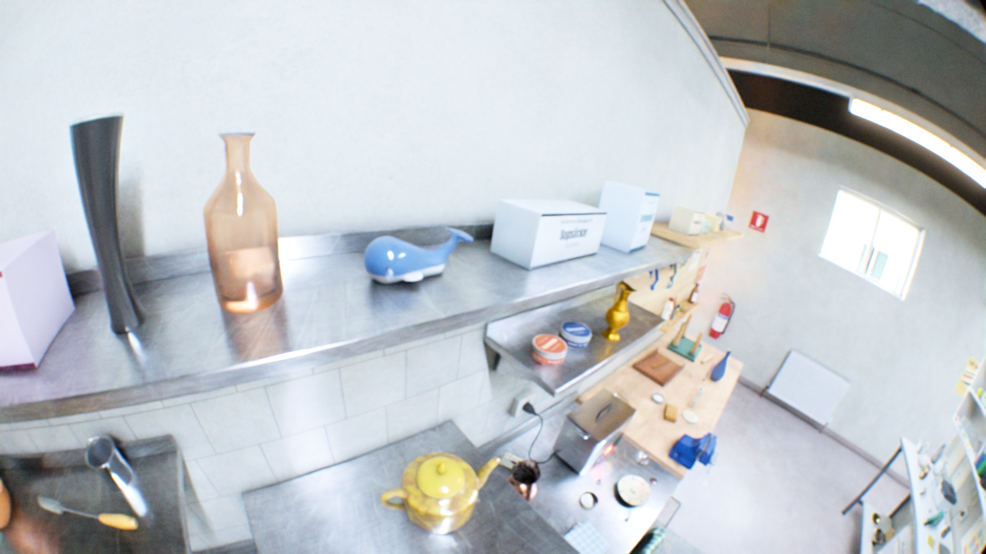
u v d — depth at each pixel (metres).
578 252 0.638
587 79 0.700
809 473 1.755
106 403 0.144
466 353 0.810
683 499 1.756
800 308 2.507
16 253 0.089
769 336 2.819
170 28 0.208
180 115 0.275
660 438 1.265
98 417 0.272
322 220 0.472
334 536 0.504
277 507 0.522
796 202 2.409
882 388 1.637
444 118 0.529
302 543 0.467
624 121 0.862
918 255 1.275
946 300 0.955
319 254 0.468
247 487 0.529
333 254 0.486
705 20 1.834
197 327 0.256
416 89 0.475
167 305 0.272
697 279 2.308
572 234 0.595
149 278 0.303
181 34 0.224
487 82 0.547
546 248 0.552
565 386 0.670
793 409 2.559
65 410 0.109
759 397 2.863
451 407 0.866
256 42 0.298
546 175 0.747
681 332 1.944
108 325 0.207
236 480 0.506
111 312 0.196
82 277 0.224
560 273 0.552
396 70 0.441
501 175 0.662
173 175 0.300
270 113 0.357
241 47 0.289
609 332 0.879
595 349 0.819
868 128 1.530
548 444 1.185
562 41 0.605
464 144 0.577
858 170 1.754
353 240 0.497
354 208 0.498
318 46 0.354
